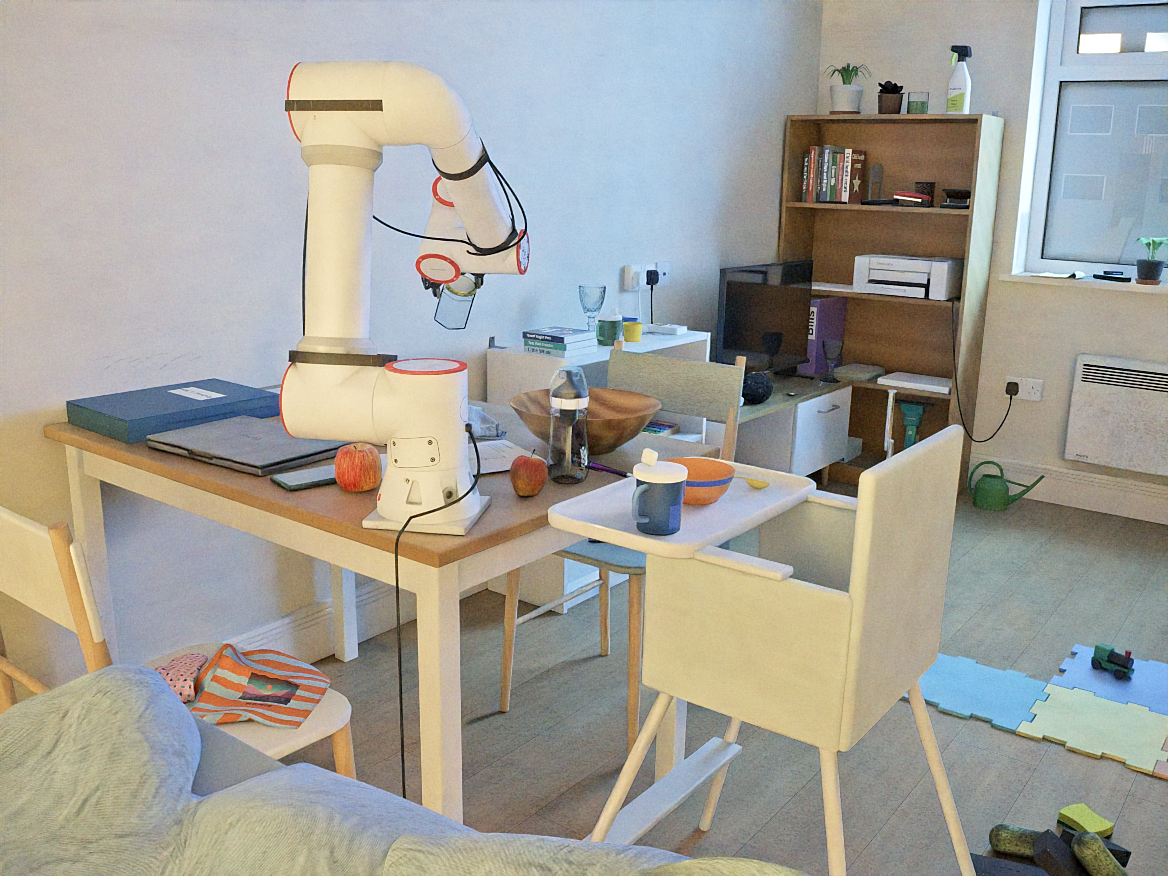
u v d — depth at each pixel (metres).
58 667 2.144
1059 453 4.150
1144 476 3.970
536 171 3.098
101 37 1.997
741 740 2.358
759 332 3.962
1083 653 2.799
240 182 2.306
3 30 1.849
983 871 1.856
